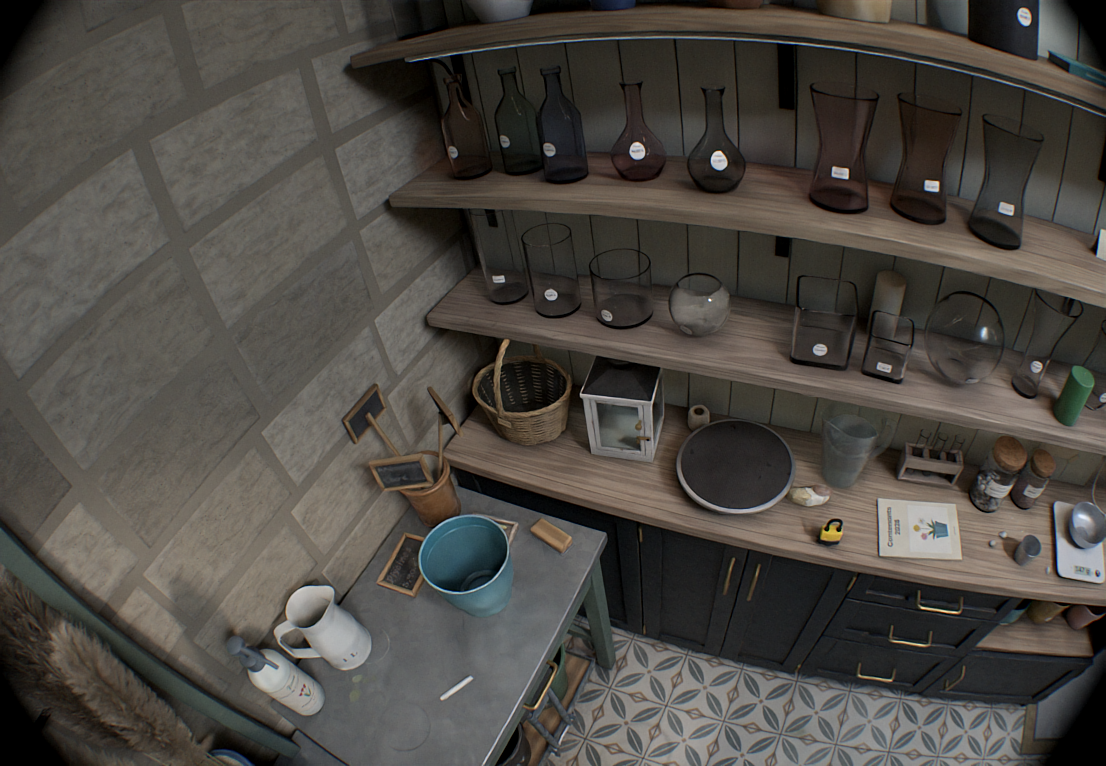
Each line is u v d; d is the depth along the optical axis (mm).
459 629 1069
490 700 939
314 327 1006
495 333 1188
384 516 1288
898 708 1341
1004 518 954
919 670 1208
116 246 603
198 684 794
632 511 1206
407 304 1245
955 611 928
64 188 503
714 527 1136
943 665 1130
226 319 819
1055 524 874
